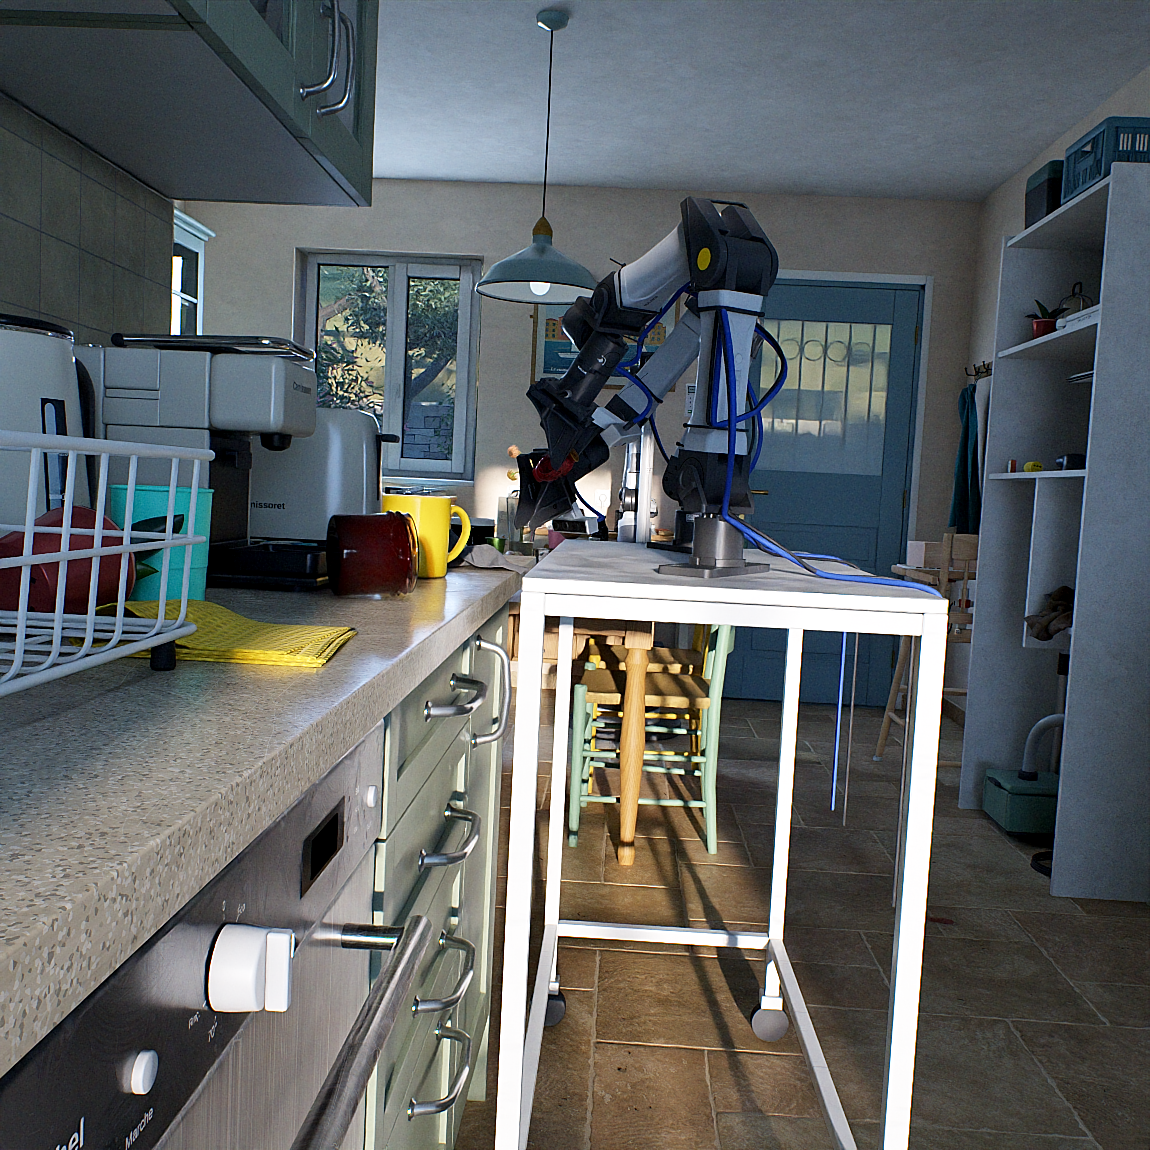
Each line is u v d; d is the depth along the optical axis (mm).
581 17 3495
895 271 5412
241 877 550
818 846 3295
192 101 1294
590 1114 1826
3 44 1146
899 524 5498
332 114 1515
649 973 2369
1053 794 3376
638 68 3893
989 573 3726
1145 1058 2107
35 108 1349
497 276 3416
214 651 665
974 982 2405
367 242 5514
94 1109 401
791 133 4504
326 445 1417
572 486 1812
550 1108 1835
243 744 464
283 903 625
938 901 2887
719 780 4001
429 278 5641
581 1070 1960
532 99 4260
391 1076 1014
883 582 1306
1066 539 3264
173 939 467
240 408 1057
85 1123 394
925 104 4102
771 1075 1976
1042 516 3263
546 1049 2027
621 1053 2026
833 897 2877
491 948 1813
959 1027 2194
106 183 1554
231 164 1552
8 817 354
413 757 1017
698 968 2406
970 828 3559
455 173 5337
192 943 489
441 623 891
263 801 443
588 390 1612
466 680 1207
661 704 3149
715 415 1333
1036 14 3312
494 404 5544
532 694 1181
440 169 5281
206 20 1070
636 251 5459
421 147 4947
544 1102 1852
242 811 418
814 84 3960
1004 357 3652
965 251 5390
